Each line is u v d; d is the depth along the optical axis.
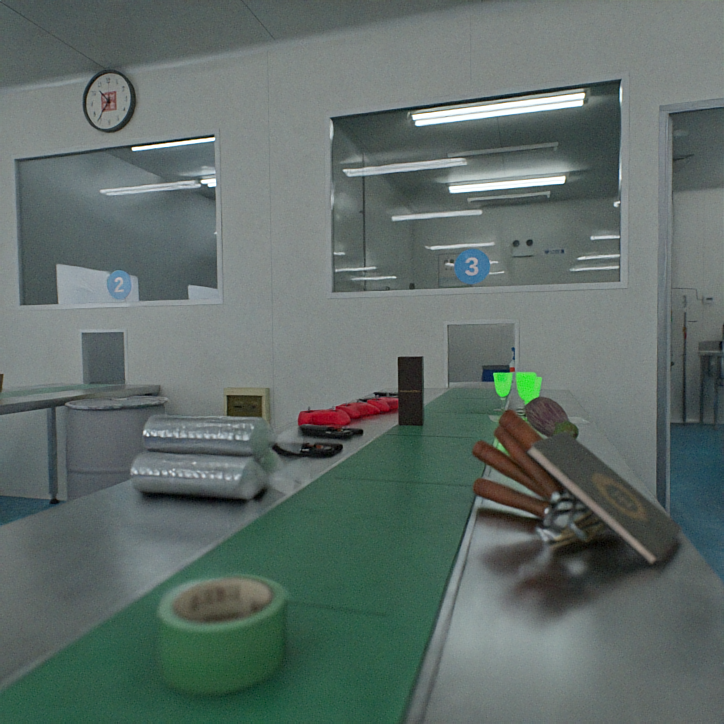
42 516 0.874
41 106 3.739
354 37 3.125
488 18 2.921
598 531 0.756
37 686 0.438
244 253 3.363
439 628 0.519
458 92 2.978
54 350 3.784
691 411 6.784
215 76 3.373
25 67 3.528
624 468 1.142
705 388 6.733
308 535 0.766
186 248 6.323
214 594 0.508
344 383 3.216
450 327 7.556
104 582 0.630
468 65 2.958
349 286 4.908
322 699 0.417
